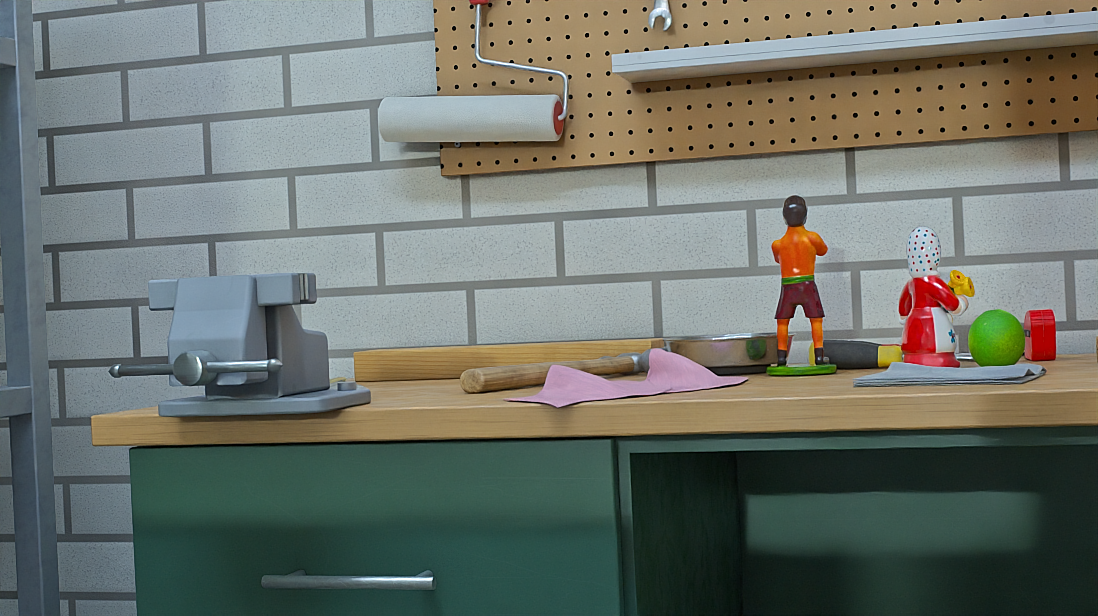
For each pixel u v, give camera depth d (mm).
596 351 1862
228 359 1335
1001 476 1836
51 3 2200
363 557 1439
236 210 2124
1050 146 1828
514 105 1927
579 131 1963
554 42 1970
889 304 1883
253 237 2118
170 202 2152
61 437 2207
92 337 2190
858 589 1885
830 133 1876
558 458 1385
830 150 1900
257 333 1357
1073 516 1814
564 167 1971
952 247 1861
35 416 1777
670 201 1956
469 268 2032
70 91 2194
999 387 1292
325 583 1402
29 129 1790
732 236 1935
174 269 2152
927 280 1594
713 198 1941
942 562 1857
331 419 1413
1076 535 1814
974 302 1855
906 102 1850
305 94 2093
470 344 2033
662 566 1496
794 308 1629
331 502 1447
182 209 2147
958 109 1834
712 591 1736
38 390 1785
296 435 1423
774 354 1685
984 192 1850
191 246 2144
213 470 1481
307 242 2096
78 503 2201
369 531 1437
